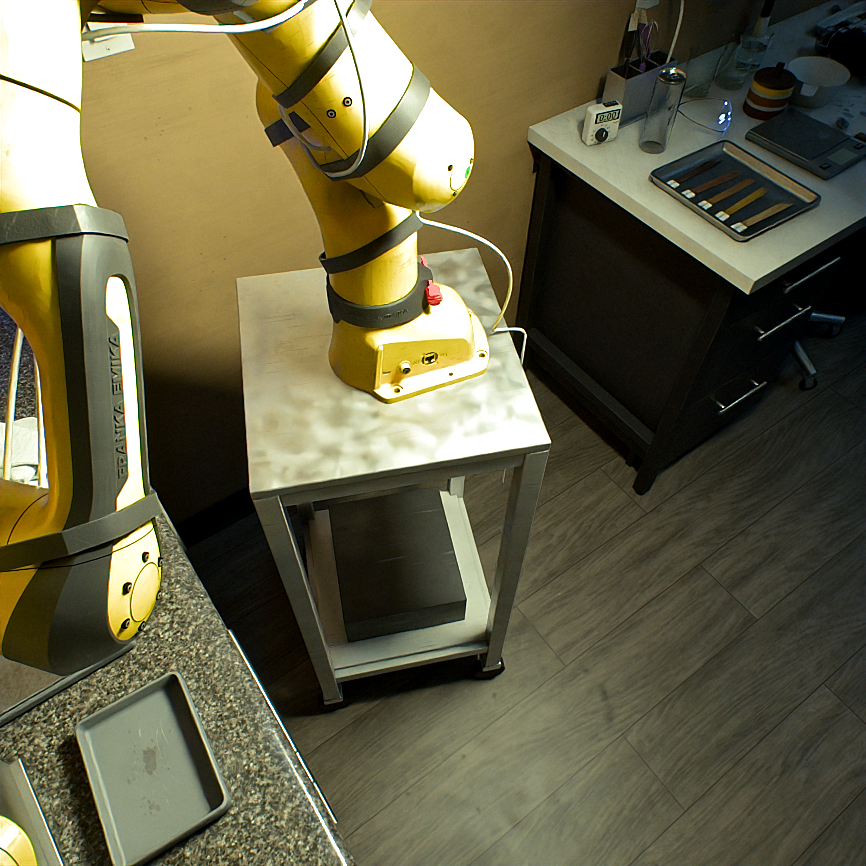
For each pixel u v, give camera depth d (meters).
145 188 1.141
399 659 1.451
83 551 0.378
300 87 0.595
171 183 1.161
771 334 1.693
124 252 0.397
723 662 1.662
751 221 1.350
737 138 1.534
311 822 0.646
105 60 0.990
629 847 1.438
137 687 0.718
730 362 1.653
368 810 1.473
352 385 0.961
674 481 1.962
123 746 0.683
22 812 0.636
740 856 1.431
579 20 1.447
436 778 1.509
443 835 1.447
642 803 1.485
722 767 1.527
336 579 1.541
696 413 1.763
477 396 0.954
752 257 1.300
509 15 1.337
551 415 2.099
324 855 0.631
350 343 0.916
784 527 1.878
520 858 1.424
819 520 1.892
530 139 1.575
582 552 1.829
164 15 0.996
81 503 0.380
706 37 1.721
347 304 0.860
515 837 1.446
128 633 0.411
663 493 1.938
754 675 1.645
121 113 1.046
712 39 1.740
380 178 0.679
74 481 0.378
